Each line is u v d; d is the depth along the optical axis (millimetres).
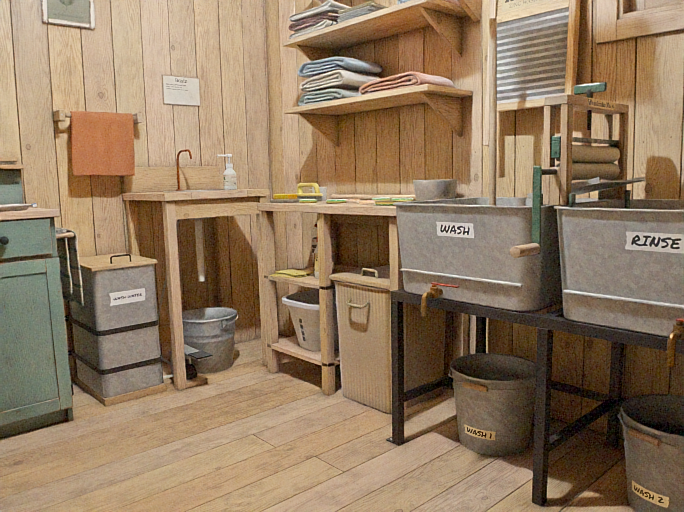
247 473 1734
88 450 1899
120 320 2299
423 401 2254
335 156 2788
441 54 2259
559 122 1928
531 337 2096
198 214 2448
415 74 2064
